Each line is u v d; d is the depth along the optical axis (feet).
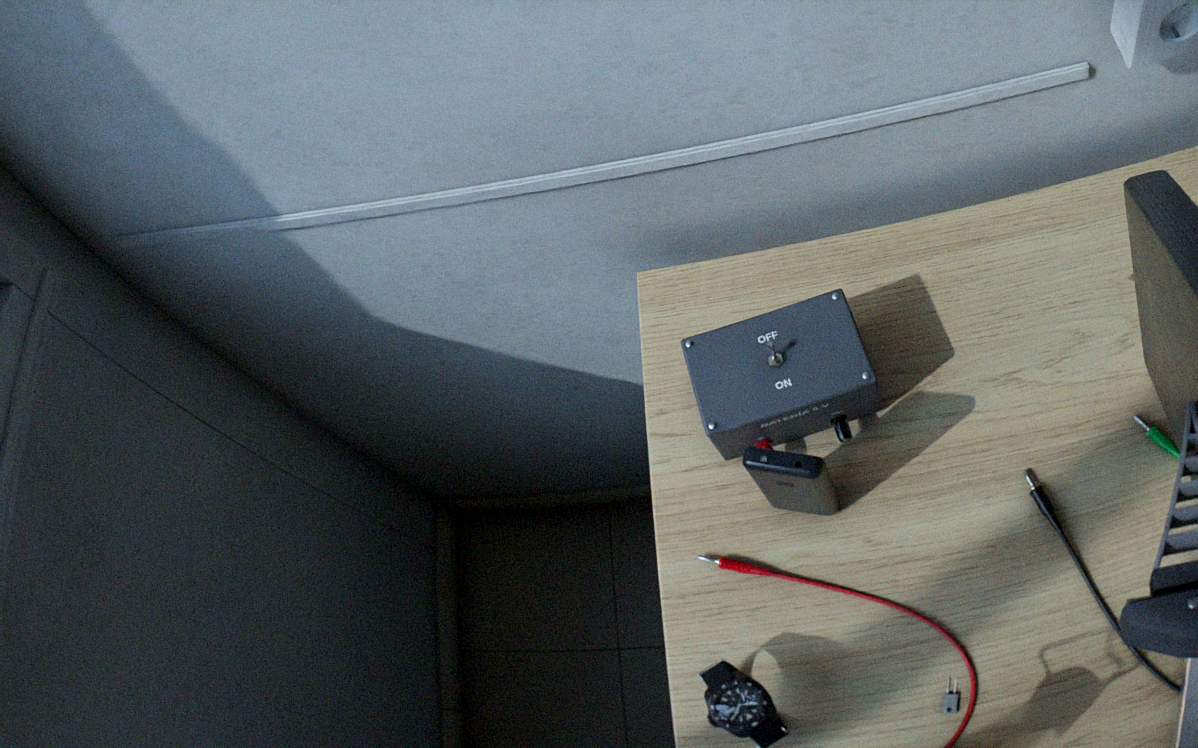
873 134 2.470
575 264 2.793
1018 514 1.940
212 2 1.899
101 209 2.430
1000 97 2.391
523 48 2.105
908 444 2.139
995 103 2.439
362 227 2.565
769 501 2.017
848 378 2.064
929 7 2.149
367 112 2.208
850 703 1.675
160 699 1.965
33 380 2.097
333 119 2.215
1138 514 1.856
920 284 2.459
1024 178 2.726
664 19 2.086
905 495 2.042
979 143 2.562
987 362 2.253
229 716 2.242
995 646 1.708
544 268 2.796
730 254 2.833
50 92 2.042
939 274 2.468
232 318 2.952
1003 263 2.448
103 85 2.045
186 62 2.021
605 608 4.245
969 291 2.411
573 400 3.593
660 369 2.420
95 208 2.425
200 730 2.055
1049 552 1.849
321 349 3.145
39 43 1.915
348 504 3.726
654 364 2.434
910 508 2.015
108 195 2.380
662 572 1.999
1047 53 2.318
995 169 2.668
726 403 2.074
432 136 2.295
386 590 3.730
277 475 3.266
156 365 2.757
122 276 2.724
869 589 1.882
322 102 2.167
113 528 2.185
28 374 2.068
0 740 1.218
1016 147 2.601
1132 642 1.062
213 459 2.886
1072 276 2.370
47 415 2.102
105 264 2.648
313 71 2.088
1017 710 1.574
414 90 2.168
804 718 1.665
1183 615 1.006
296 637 2.885
